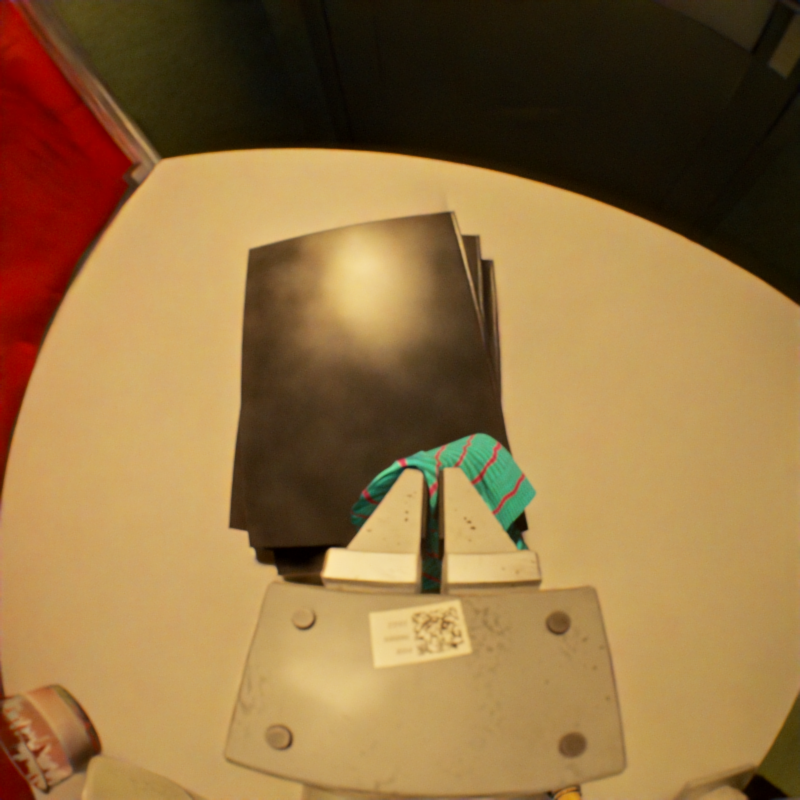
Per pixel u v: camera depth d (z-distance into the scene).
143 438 0.272
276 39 0.516
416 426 0.212
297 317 0.236
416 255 0.242
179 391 0.280
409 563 0.096
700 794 0.122
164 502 0.257
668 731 0.171
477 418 0.211
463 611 0.076
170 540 0.248
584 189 0.699
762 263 0.595
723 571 0.206
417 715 0.056
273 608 0.077
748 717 0.153
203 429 0.270
